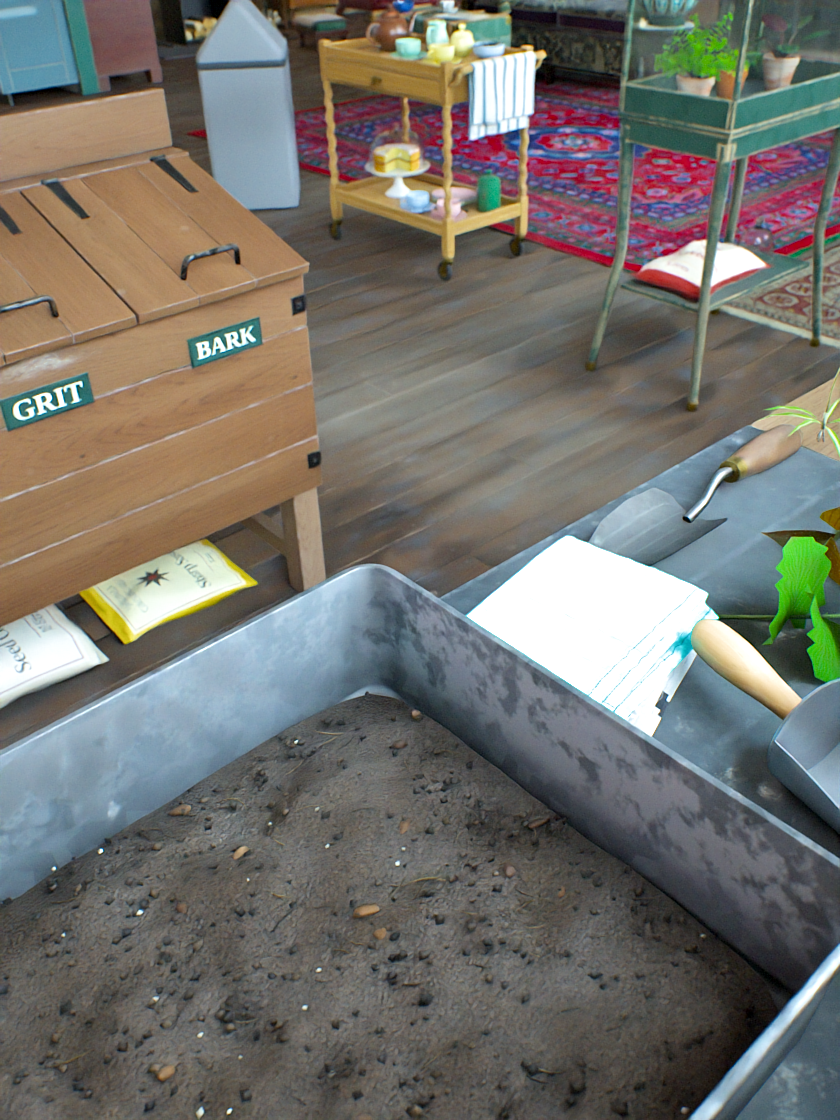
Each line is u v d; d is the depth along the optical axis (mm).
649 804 533
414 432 2844
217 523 1958
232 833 591
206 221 1838
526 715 587
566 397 2996
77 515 1744
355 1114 449
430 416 2920
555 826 582
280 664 633
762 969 513
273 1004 499
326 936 526
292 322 1871
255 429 1921
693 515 853
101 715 554
